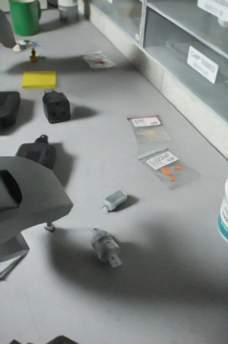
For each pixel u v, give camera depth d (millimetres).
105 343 359
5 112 640
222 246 460
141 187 542
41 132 646
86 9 1177
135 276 421
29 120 676
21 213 318
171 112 720
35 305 388
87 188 535
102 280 415
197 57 378
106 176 559
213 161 599
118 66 884
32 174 366
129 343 360
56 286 406
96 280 414
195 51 379
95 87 792
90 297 397
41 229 470
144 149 618
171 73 440
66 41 1003
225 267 435
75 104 730
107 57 925
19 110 703
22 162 370
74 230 471
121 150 613
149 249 452
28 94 755
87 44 991
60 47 966
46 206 341
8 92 702
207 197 530
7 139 625
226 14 320
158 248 454
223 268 434
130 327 373
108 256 421
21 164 367
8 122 651
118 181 551
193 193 536
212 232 478
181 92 709
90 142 628
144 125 664
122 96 764
